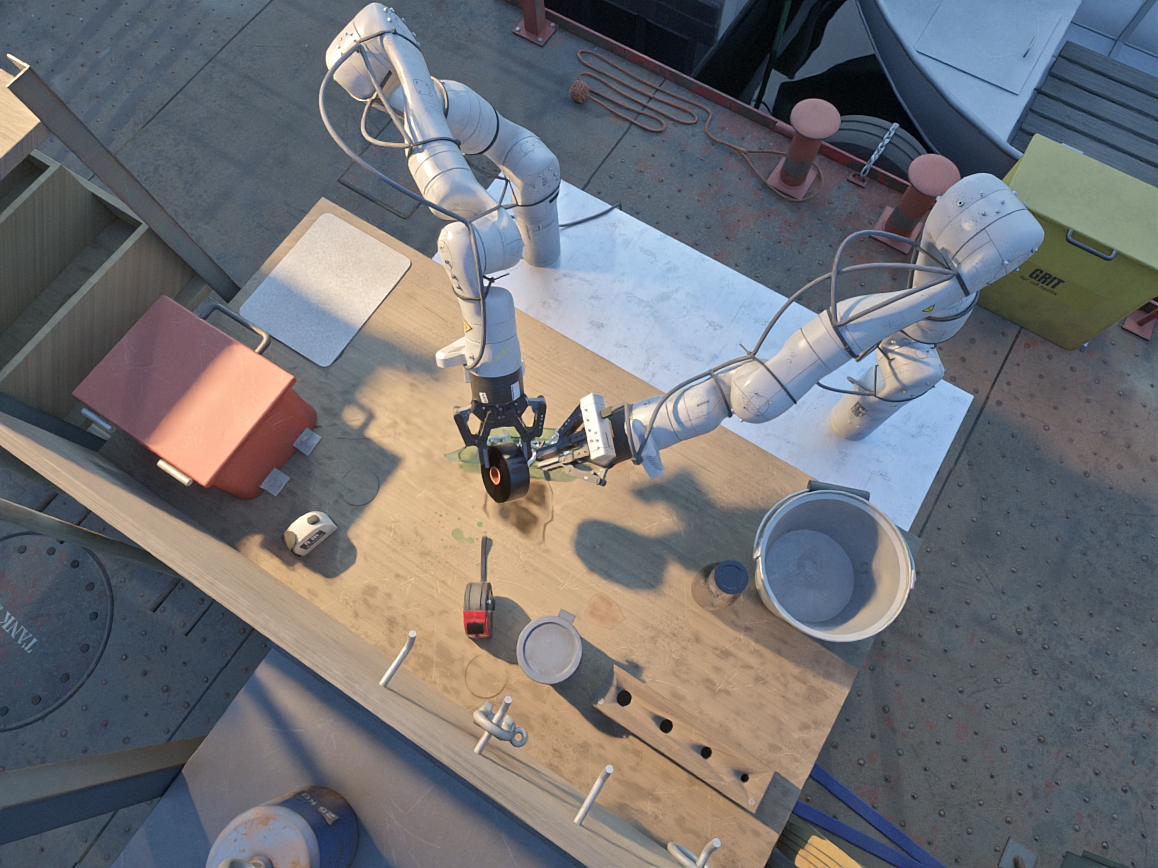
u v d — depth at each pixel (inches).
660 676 44.46
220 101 100.98
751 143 98.39
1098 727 74.80
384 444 49.28
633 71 102.43
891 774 73.45
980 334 89.16
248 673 76.77
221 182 96.62
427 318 52.32
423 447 49.21
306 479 48.51
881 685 76.19
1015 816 72.19
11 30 105.17
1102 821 72.04
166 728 75.02
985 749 74.16
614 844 34.31
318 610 44.62
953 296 31.39
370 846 42.94
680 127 99.29
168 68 102.84
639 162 97.46
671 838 41.64
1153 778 73.26
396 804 43.66
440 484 48.38
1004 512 82.04
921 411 57.79
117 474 45.80
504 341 36.50
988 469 83.65
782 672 44.51
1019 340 88.87
